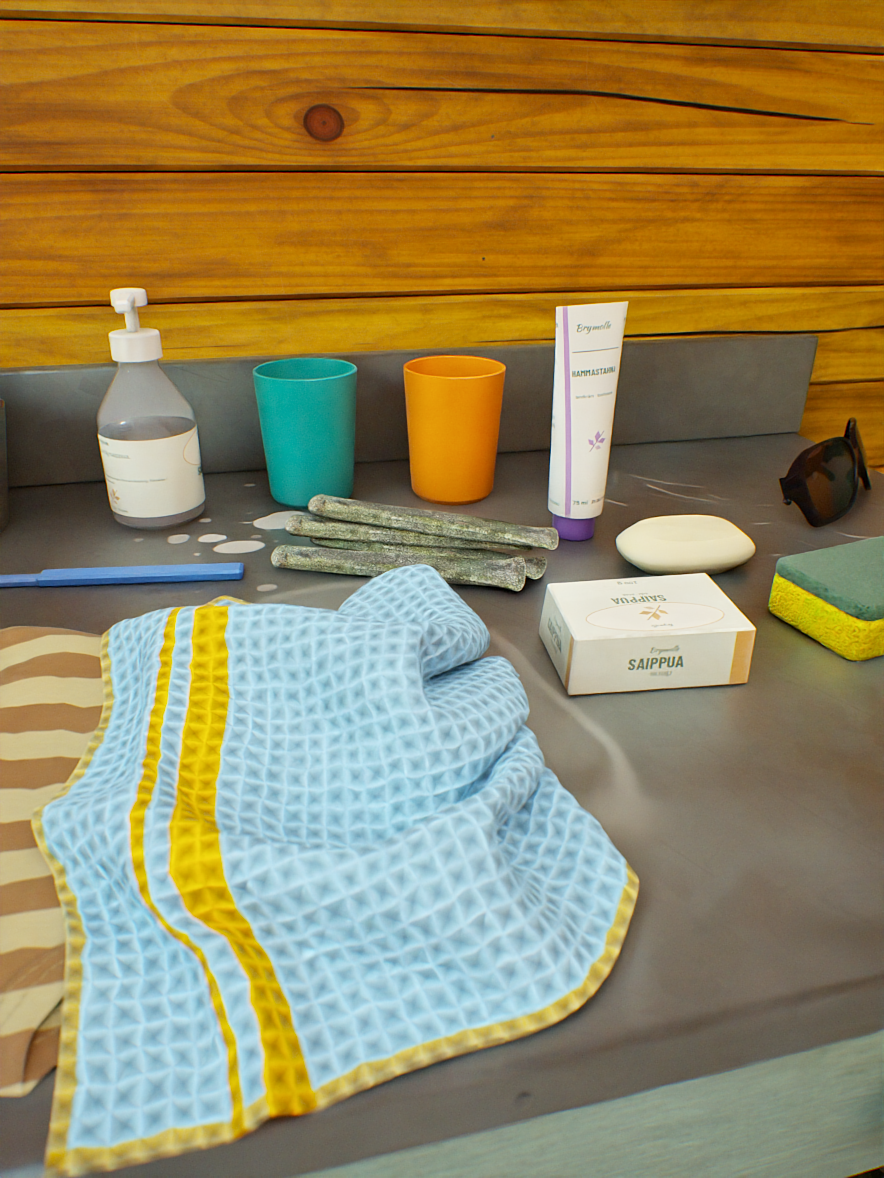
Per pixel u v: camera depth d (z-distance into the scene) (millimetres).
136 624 382
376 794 308
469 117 627
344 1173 273
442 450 600
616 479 678
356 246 649
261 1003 236
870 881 296
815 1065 314
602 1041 242
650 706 393
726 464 714
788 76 667
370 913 250
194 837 261
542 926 259
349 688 324
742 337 748
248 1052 226
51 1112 222
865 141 705
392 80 604
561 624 409
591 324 511
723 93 661
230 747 316
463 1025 242
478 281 683
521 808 319
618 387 733
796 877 298
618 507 622
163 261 622
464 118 626
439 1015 244
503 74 619
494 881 256
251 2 563
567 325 504
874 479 682
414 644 329
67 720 358
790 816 326
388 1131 233
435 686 355
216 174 608
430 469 612
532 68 622
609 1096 252
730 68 654
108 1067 230
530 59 619
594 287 709
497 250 675
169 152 592
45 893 283
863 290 768
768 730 376
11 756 335
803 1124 333
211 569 507
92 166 586
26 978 253
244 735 323
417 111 617
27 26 541
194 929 250
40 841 290
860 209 732
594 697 399
